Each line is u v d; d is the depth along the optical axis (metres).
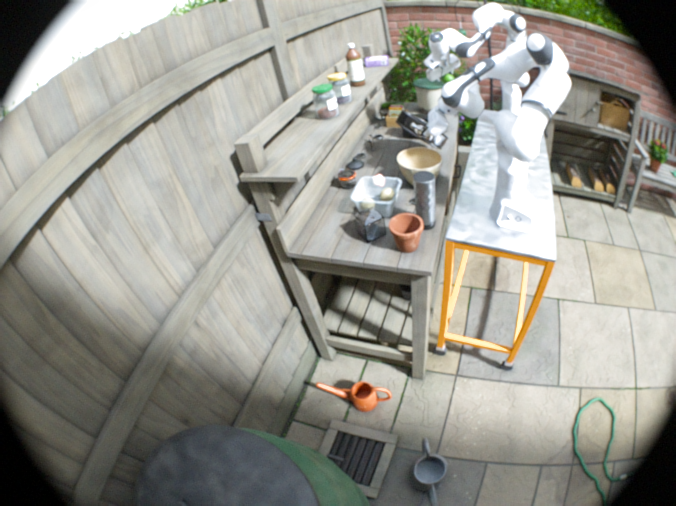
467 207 1.246
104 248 0.655
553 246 1.024
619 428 1.082
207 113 0.894
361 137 1.774
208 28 0.800
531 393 1.435
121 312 0.713
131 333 0.748
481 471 1.227
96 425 0.606
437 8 2.100
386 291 1.810
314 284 1.696
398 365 1.746
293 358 1.628
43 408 0.452
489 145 1.554
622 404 1.169
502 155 1.025
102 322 0.651
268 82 1.146
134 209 0.726
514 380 1.517
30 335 0.453
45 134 0.441
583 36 1.668
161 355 0.817
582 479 0.987
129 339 0.743
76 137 0.501
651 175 1.781
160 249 0.826
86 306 0.605
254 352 1.316
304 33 1.301
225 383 1.146
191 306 0.924
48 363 0.492
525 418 1.351
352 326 1.694
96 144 0.557
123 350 0.715
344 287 1.883
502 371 1.573
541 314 1.744
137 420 0.749
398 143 1.658
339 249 1.187
